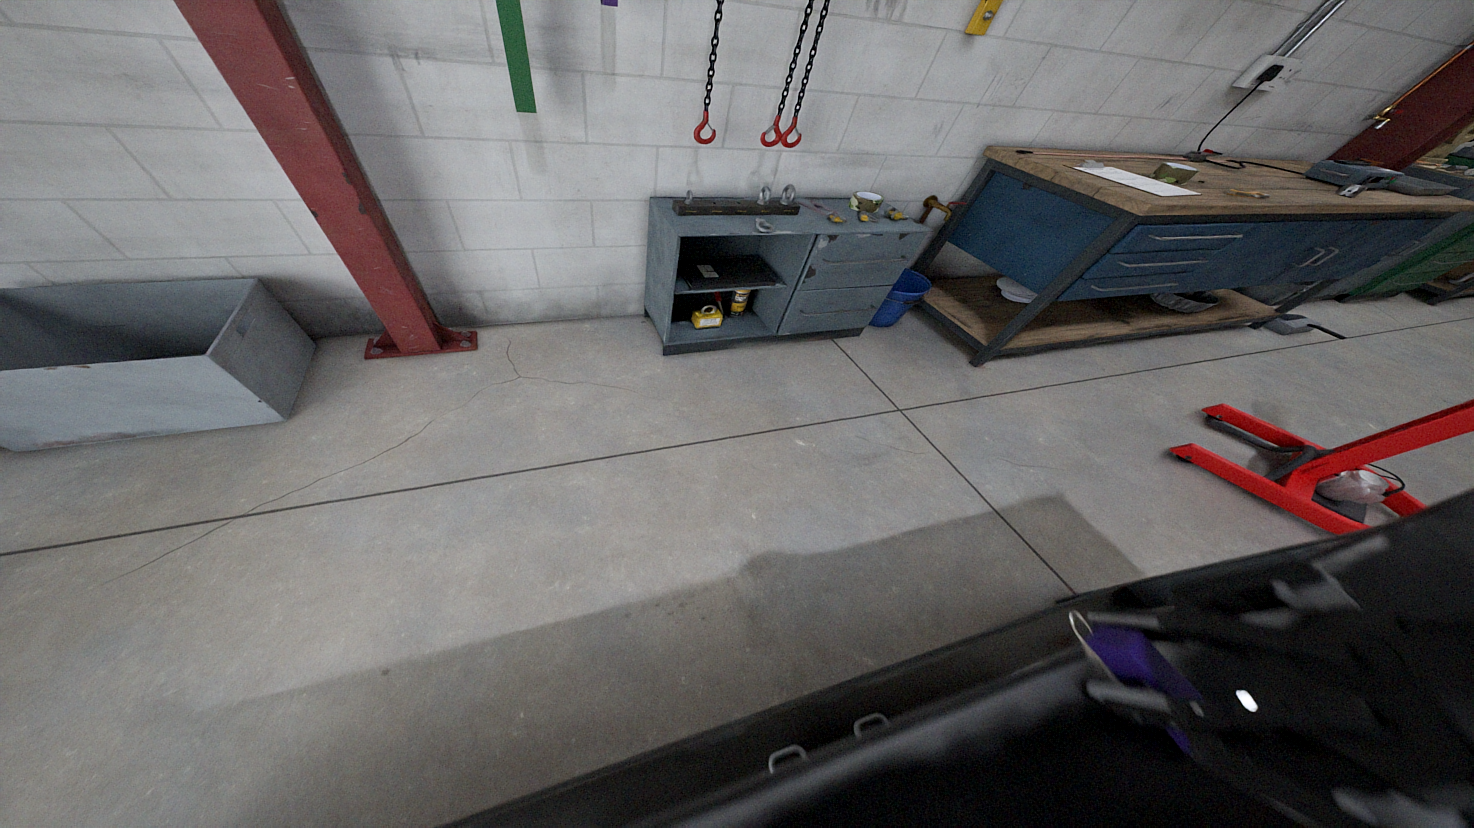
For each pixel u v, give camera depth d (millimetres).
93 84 927
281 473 1176
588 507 1198
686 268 1588
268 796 735
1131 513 1385
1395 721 165
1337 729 174
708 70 1123
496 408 1429
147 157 1048
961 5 1238
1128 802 217
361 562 1029
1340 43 1696
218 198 1155
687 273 1561
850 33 1223
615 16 1059
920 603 1098
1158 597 924
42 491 1073
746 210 1414
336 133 1033
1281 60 1639
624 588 1049
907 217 1546
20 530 1002
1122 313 2156
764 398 1603
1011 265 1701
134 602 921
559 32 1056
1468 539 372
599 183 1389
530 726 840
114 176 1061
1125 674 241
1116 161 1667
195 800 723
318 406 1357
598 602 1019
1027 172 1528
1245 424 1721
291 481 1162
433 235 1387
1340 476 1425
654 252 1542
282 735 793
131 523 1039
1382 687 173
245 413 1238
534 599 1009
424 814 739
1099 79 1550
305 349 1484
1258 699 191
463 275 1533
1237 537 1359
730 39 1160
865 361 1841
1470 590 333
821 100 1355
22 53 868
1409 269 2660
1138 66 1548
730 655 966
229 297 1332
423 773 776
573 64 1116
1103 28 1401
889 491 1348
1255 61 1660
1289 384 2067
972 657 832
